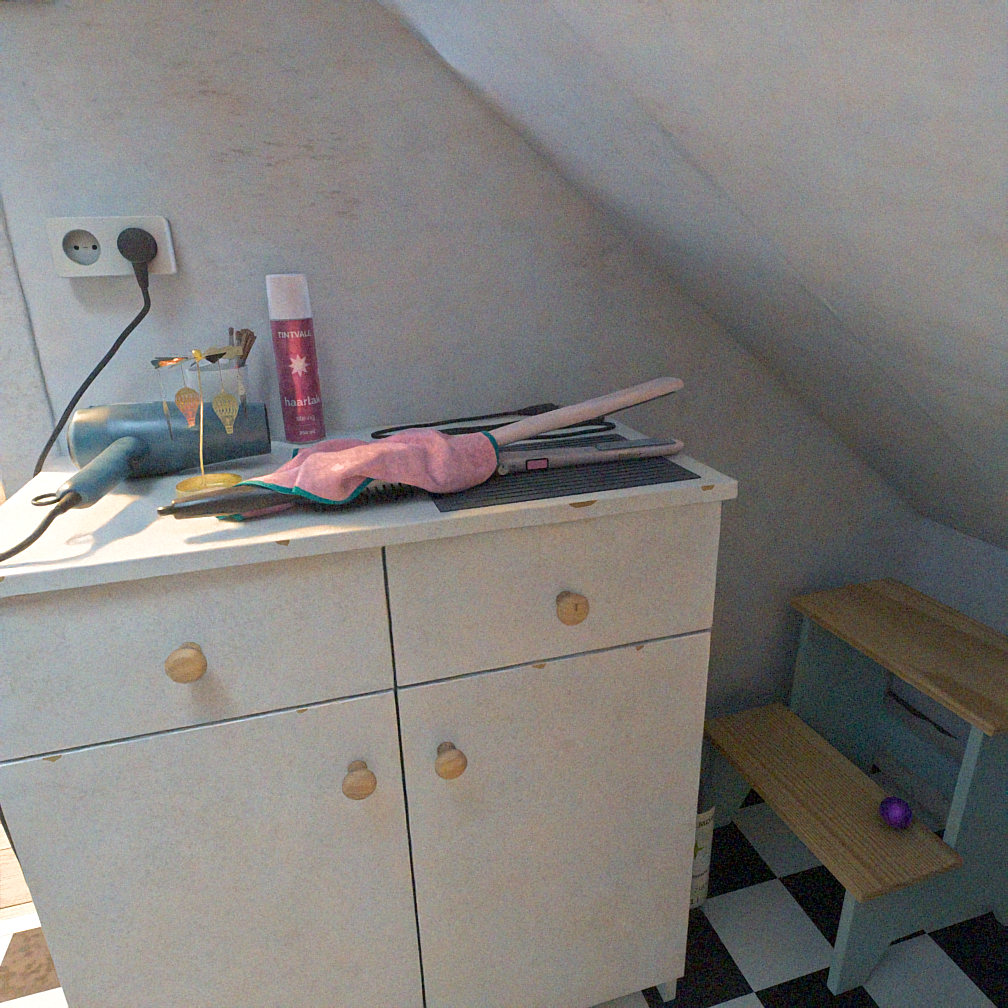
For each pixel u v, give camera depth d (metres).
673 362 1.098
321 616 0.650
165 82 0.807
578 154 0.858
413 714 0.711
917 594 1.222
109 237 0.802
